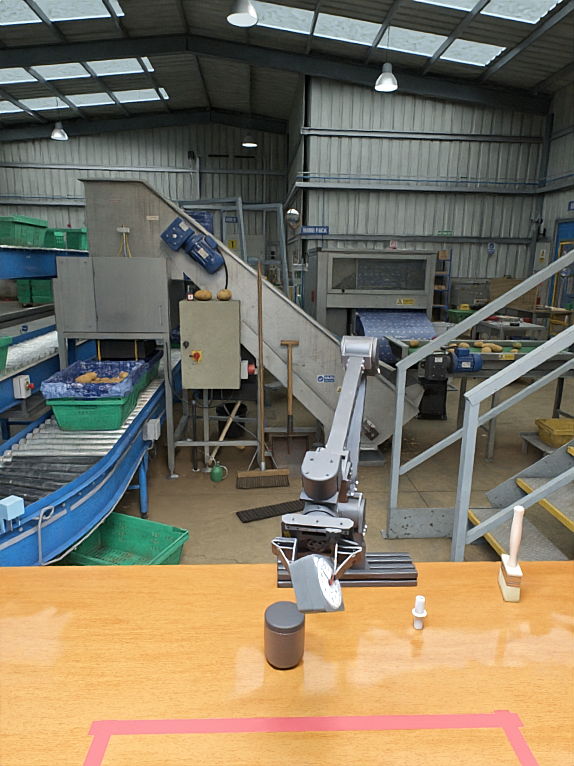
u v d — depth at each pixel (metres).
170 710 0.916
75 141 17.304
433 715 0.915
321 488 0.828
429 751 0.848
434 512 2.892
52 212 17.764
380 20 9.967
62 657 1.033
